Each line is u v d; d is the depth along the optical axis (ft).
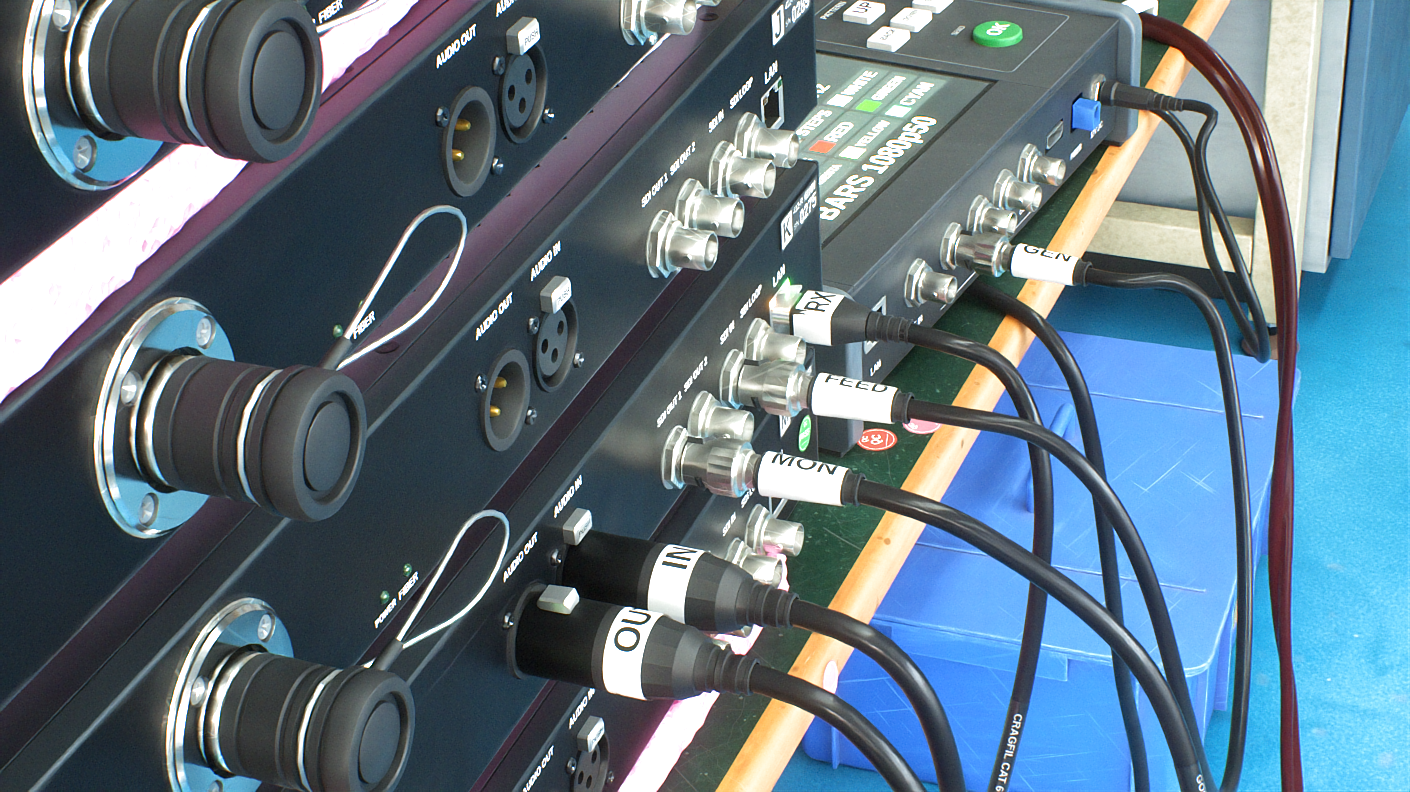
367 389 1.529
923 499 1.919
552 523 1.776
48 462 1.180
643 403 1.909
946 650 5.232
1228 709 5.694
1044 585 1.933
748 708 2.167
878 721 5.468
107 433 1.209
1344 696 5.711
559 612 1.731
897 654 1.747
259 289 1.342
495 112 1.589
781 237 2.156
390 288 1.488
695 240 1.861
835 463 2.502
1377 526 6.296
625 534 1.916
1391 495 6.413
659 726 2.076
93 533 1.225
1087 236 2.959
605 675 1.715
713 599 1.763
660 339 1.960
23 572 1.174
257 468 1.205
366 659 1.615
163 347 1.241
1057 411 5.741
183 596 1.346
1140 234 7.003
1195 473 5.654
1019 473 5.694
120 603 1.344
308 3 1.337
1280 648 3.506
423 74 1.486
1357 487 6.454
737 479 1.953
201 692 1.332
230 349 1.303
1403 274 7.429
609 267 1.802
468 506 1.637
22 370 1.157
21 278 1.144
